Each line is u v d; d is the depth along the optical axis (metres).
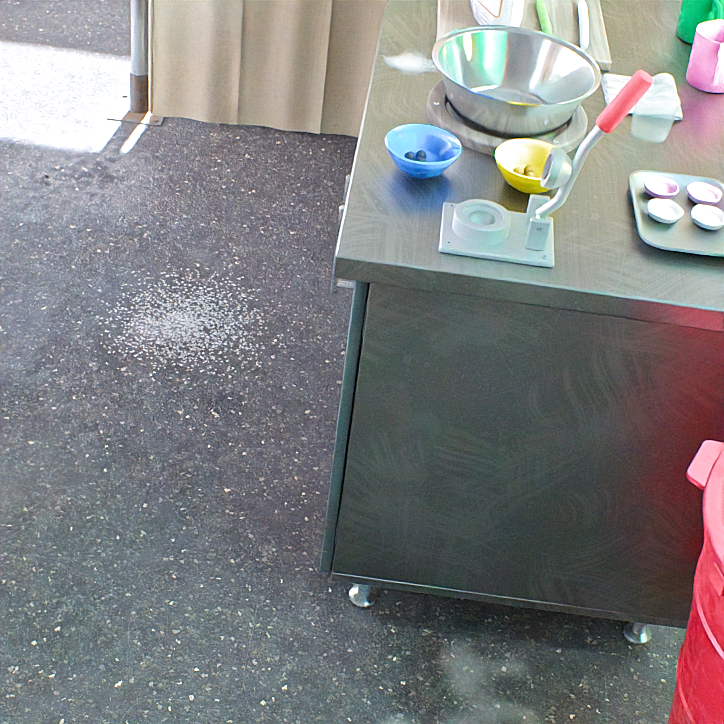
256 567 2.369
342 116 3.516
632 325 1.833
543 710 2.187
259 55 3.411
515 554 2.148
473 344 1.882
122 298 2.942
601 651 2.297
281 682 2.179
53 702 2.100
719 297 1.786
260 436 2.639
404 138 1.981
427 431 1.996
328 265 3.122
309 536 2.442
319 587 2.348
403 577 2.210
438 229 1.846
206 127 3.568
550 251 1.815
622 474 2.013
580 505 2.063
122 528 2.408
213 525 2.438
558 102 2.147
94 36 3.925
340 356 2.861
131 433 2.606
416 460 2.037
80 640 2.201
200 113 3.518
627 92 1.676
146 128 3.533
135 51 3.469
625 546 2.112
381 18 3.319
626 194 1.973
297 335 2.903
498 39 2.163
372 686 2.191
